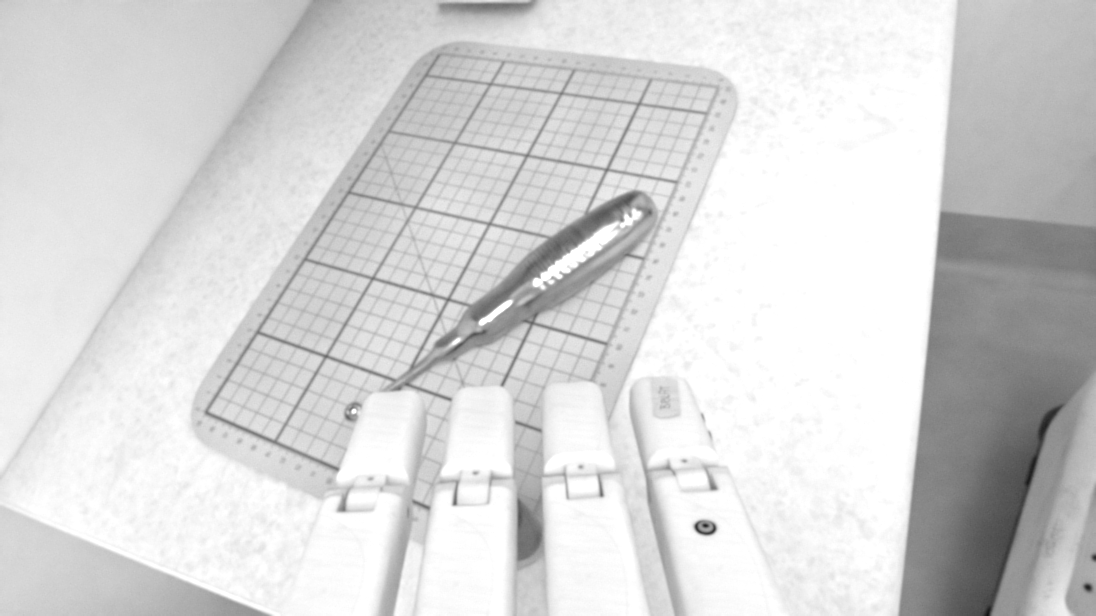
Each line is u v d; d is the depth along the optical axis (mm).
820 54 411
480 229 402
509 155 426
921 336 322
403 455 144
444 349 352
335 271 413
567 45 466
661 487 130
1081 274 1197
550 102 440
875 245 342
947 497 1091
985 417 1135
